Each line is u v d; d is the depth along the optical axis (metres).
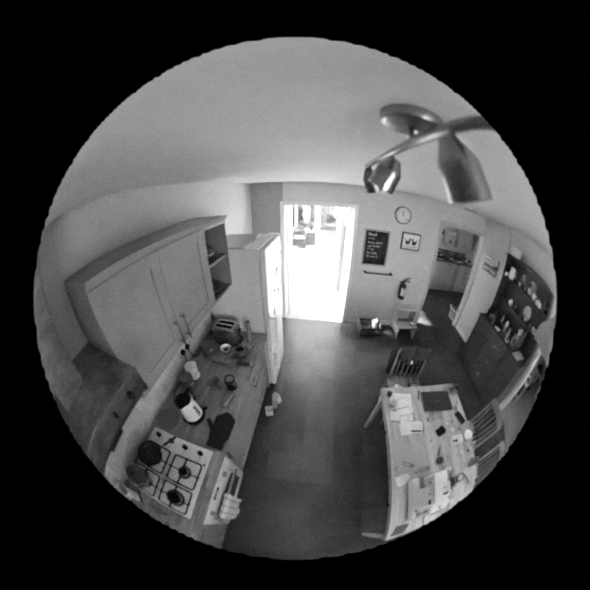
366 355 2.954
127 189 0.730
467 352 2.472
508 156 0.089
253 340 1.943
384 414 1.371
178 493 0.613
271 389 2.440
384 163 0.317
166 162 0.478
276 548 0.602
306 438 1.844
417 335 3.300
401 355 1.863
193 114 0.196
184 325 1.098
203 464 0.855
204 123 0.249
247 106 0.210
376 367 2.726
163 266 0.876
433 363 2.663
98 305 0.491
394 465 0.949
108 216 0.682
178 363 1.456
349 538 0.692
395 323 3.318
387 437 1.182
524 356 1.236
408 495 0.685
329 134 0.377
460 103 0.063
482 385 1.874
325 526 0.900
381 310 3.497
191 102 0.151
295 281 5.229
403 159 0.505
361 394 2.337
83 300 0.449
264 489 1.300
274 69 0.107
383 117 0.193
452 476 0.672
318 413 2.129
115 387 0.458
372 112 0.211
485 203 0.777
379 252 2.979
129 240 0.889
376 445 1.690
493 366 1.734
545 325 0.303
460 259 4.763
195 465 0.839
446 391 1.413
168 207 1.187
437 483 0.550
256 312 1.928
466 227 2.447
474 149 0.184
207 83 0.112
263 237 1.983
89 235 0.579
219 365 1.635
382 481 1.287
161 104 0.121
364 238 2.903
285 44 0.050
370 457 1.572
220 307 1.963
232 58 0.067
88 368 0.482
